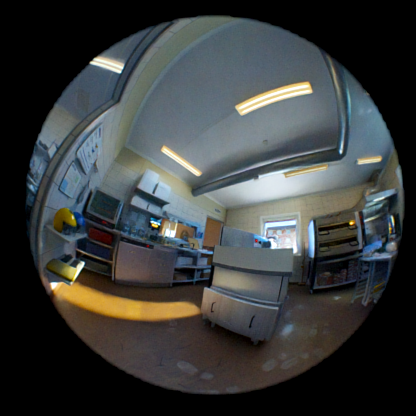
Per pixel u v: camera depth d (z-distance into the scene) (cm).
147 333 36.1
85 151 44.6
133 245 134.1
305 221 255.3
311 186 233.6
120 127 97.5
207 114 131.2
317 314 46.5
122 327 26.6
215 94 98.1
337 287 81.8
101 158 95.2
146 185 197.7
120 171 177.3
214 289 87.8
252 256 84.3
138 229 200.4
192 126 154.3
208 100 108.1
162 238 225.7
